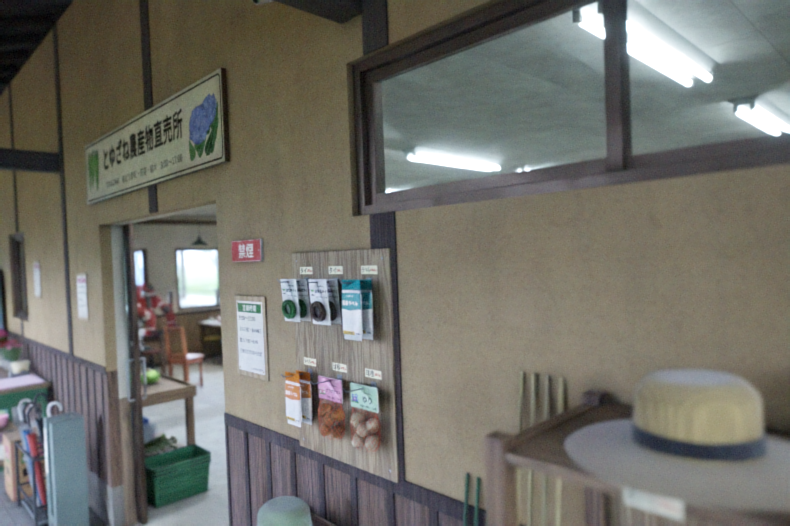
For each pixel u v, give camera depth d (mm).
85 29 3709
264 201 2166
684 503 715
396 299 1644
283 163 2059
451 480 1525
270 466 2210
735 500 704
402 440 1652
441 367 1535
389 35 1627
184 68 2635
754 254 985
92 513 4006
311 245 1953
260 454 2271
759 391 989
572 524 1266
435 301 1540
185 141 2603
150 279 9613
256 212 2214
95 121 3638
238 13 2250
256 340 2240
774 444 864
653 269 1112
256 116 2183
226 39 2330
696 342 1060
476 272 1433
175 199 2773
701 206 1044
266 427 2228
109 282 3722
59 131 4264
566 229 1246
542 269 1294
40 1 3775
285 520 1703
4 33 4335
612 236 1170
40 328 5033
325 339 1892
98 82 3560
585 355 1225
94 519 3910
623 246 1154
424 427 1591
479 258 1424
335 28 1806
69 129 4085
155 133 2859
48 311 4787
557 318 1271
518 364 1353
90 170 3679
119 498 3750
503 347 1382
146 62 2954
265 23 2107
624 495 772
